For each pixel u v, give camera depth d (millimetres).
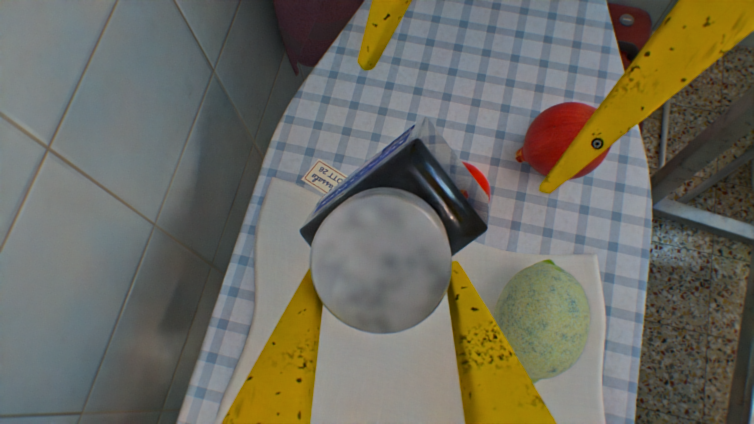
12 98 395
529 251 527
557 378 490
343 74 593
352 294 160
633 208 538
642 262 521
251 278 525
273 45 872
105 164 515
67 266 493
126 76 518
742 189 1466
